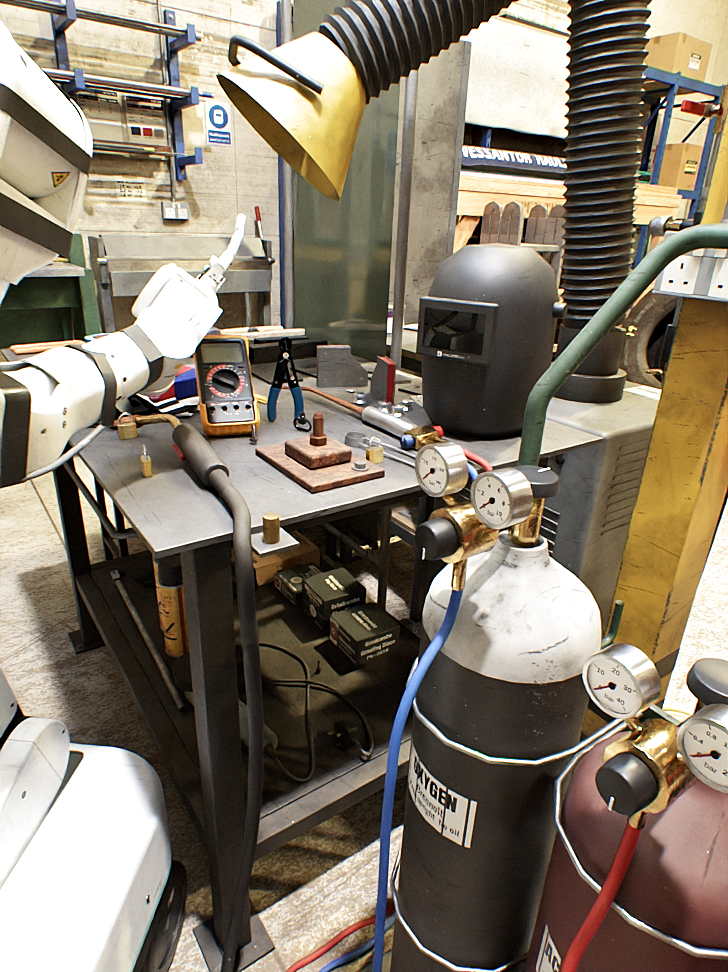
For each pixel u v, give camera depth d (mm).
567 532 1351
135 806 924
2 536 2439
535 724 640
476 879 737
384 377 1195
